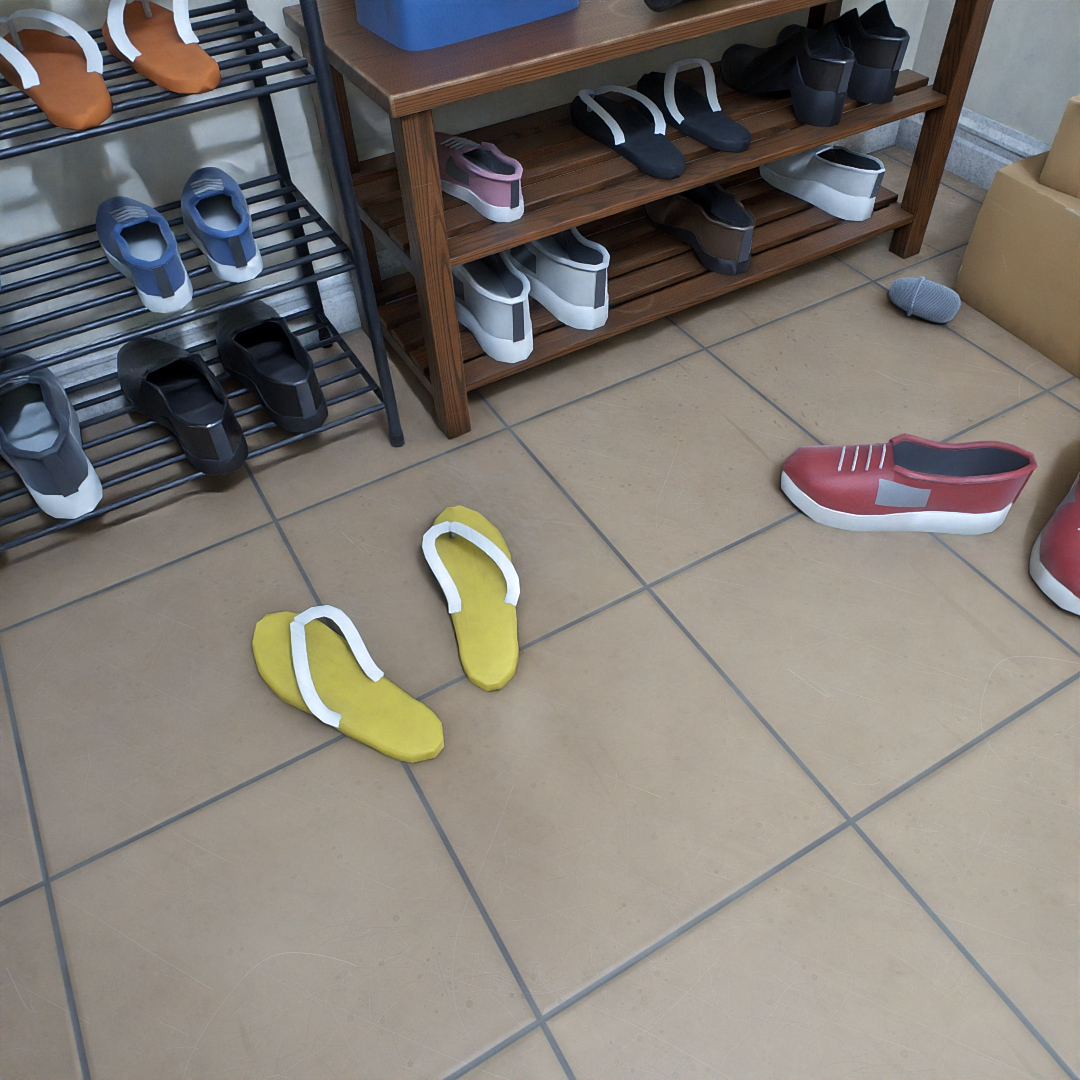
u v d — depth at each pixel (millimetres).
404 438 1223
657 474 1157
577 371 1308
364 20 1002
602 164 1188
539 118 1291
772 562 1050
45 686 971
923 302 1327
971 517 1046
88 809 873
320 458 1202
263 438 1234
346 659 964
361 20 1008
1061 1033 712
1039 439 1174
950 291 1324
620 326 1251
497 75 916
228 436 1056
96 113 801
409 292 1341
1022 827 825
